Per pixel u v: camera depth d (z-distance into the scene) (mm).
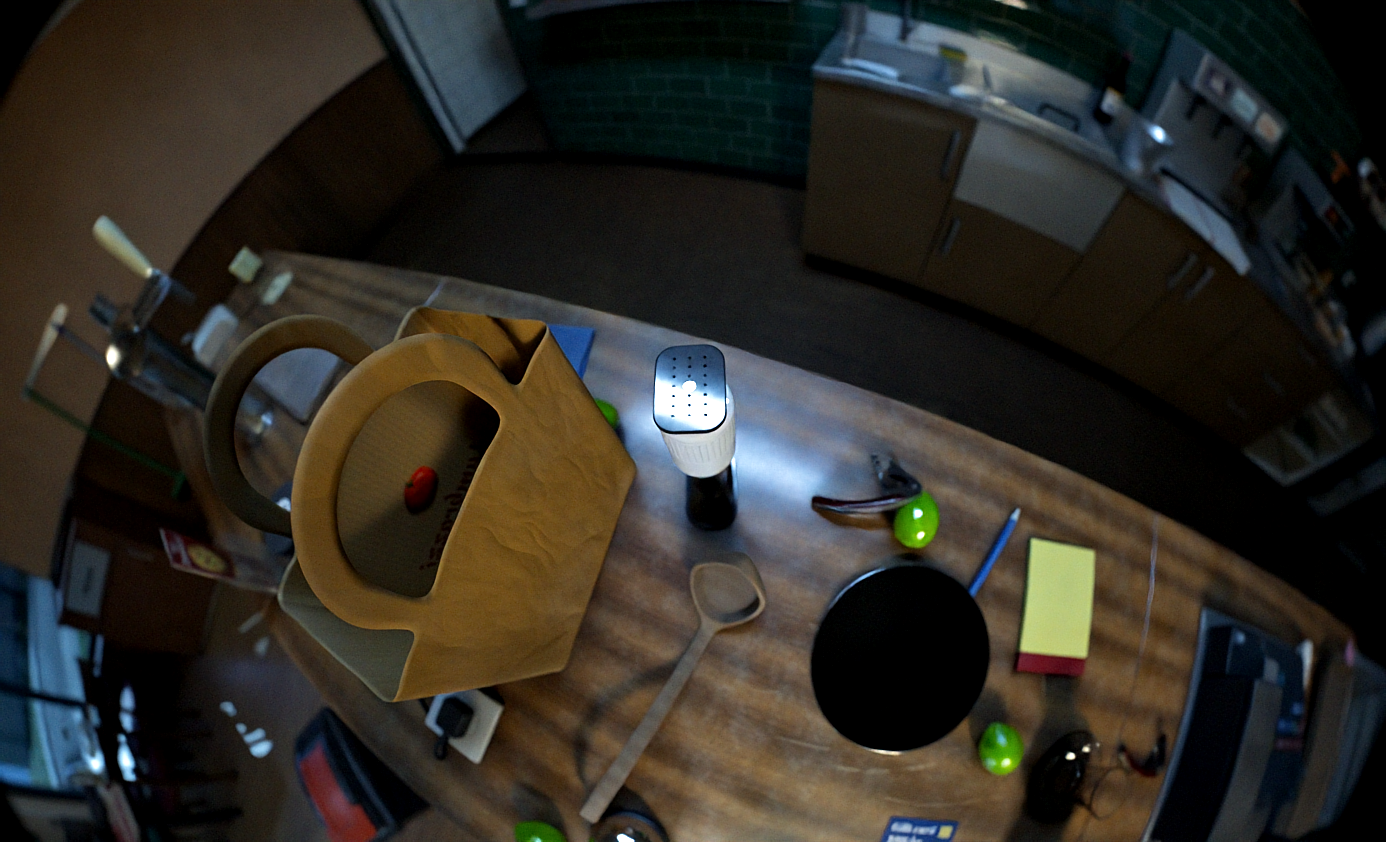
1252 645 197
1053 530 392
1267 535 830
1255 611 245
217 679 1332
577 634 432
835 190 1313
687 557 450
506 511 264
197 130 951
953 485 435
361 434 274
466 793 367
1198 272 677
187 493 1549
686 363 278
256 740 1192
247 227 1531
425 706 408
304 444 121
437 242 2253
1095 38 597
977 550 403
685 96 1698
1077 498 398
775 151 1811
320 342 222
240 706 1267
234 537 554
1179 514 1054
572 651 425
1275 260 446
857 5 985
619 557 460
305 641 460
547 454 299
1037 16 677
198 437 698
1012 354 1458
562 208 2158
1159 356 1023
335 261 825
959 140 922
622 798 356
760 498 464
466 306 651
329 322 225
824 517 445
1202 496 1042
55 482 652
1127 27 468
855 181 1242
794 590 421
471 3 2005
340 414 135
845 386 501
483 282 2008
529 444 274
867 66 886
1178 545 336
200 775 1033
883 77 876
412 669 194
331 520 138
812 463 471
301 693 1287
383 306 700
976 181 1006
